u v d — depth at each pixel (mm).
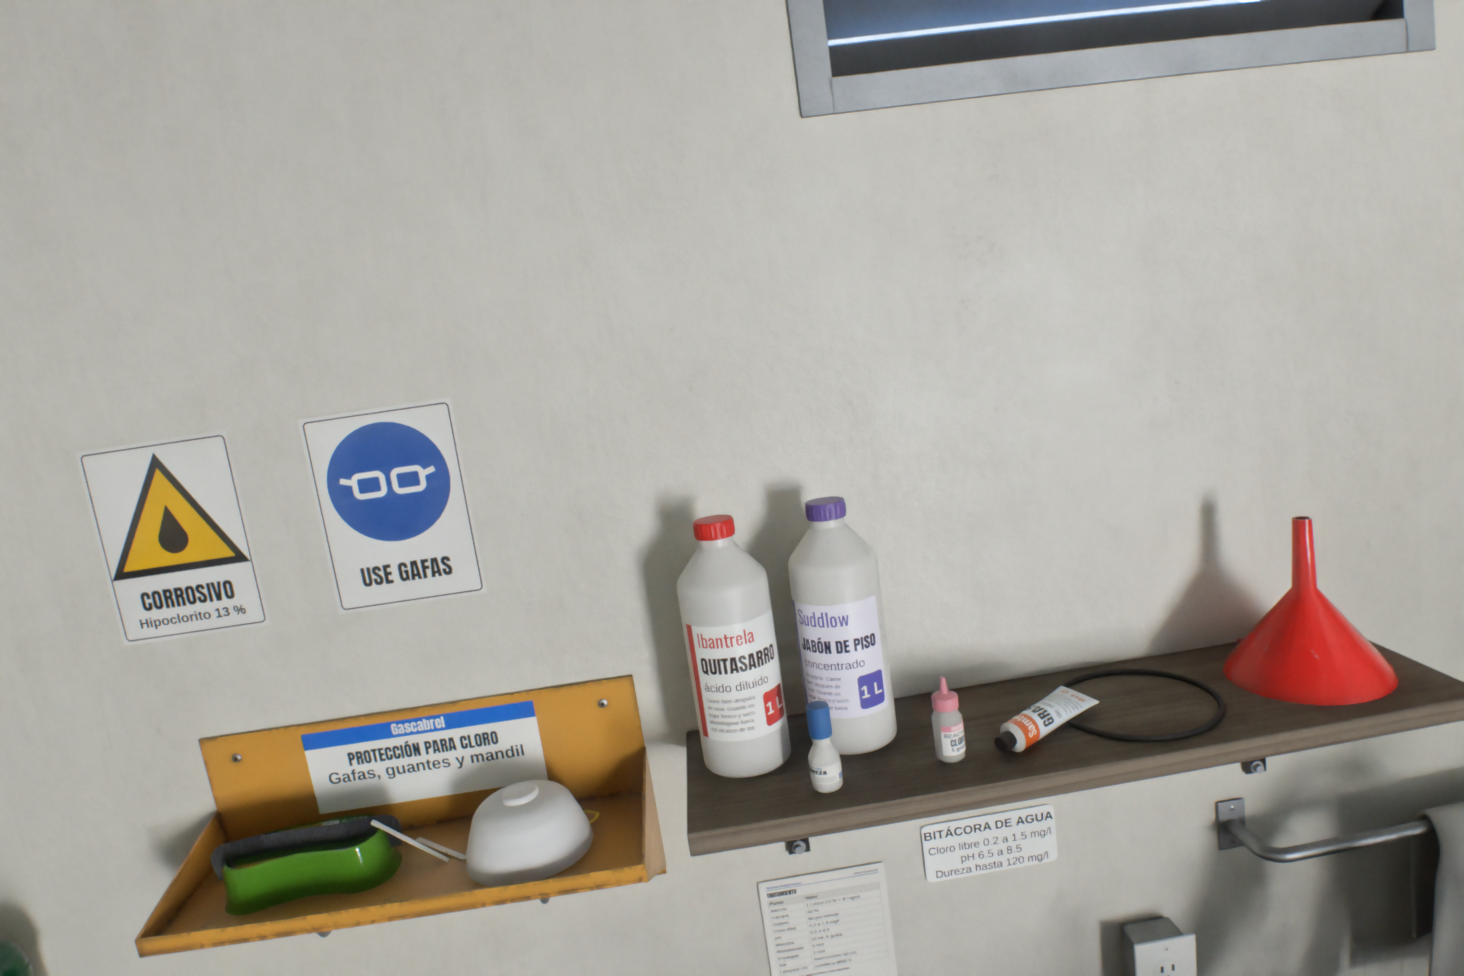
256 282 825
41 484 837
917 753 804
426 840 878
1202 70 856
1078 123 859
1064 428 904
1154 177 872
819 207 853
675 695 916
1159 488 921
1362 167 886
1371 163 886
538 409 862
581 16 812
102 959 913
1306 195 886
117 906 906
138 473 840
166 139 800
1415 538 951
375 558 869
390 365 846
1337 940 1021
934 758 791
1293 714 776
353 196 820
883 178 854
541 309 848
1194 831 984
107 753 881
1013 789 738
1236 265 892
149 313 822
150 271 816
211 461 844
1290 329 906
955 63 839
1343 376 918
